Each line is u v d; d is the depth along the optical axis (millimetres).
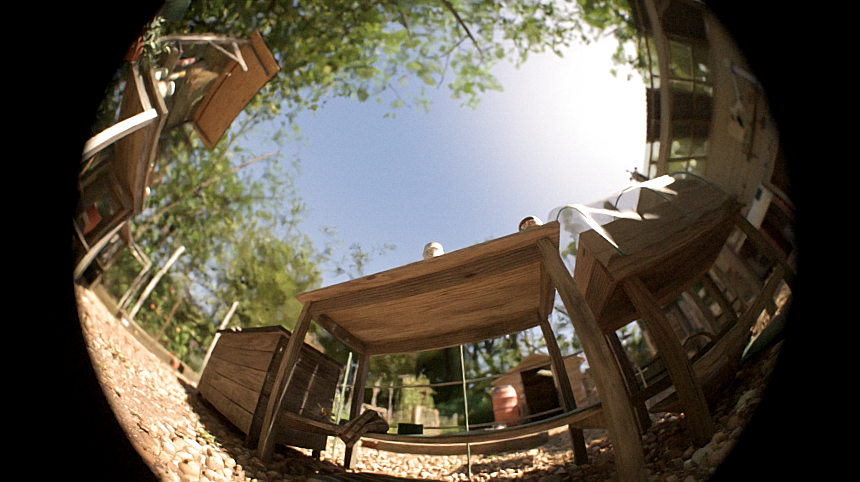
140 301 795
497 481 431
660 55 800
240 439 357
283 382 532
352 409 806
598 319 568
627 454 134
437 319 916
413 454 1306
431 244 783
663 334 272
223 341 897
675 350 228
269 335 776
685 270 442
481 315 900
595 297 557
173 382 430
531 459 677
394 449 1378
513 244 637
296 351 652
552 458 574
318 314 857
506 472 542
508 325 923
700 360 169
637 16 664
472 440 319
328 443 1188
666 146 1462
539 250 603
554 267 521
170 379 444
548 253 565
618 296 481
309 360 846
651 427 315
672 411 209
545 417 5197
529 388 6311
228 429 393
